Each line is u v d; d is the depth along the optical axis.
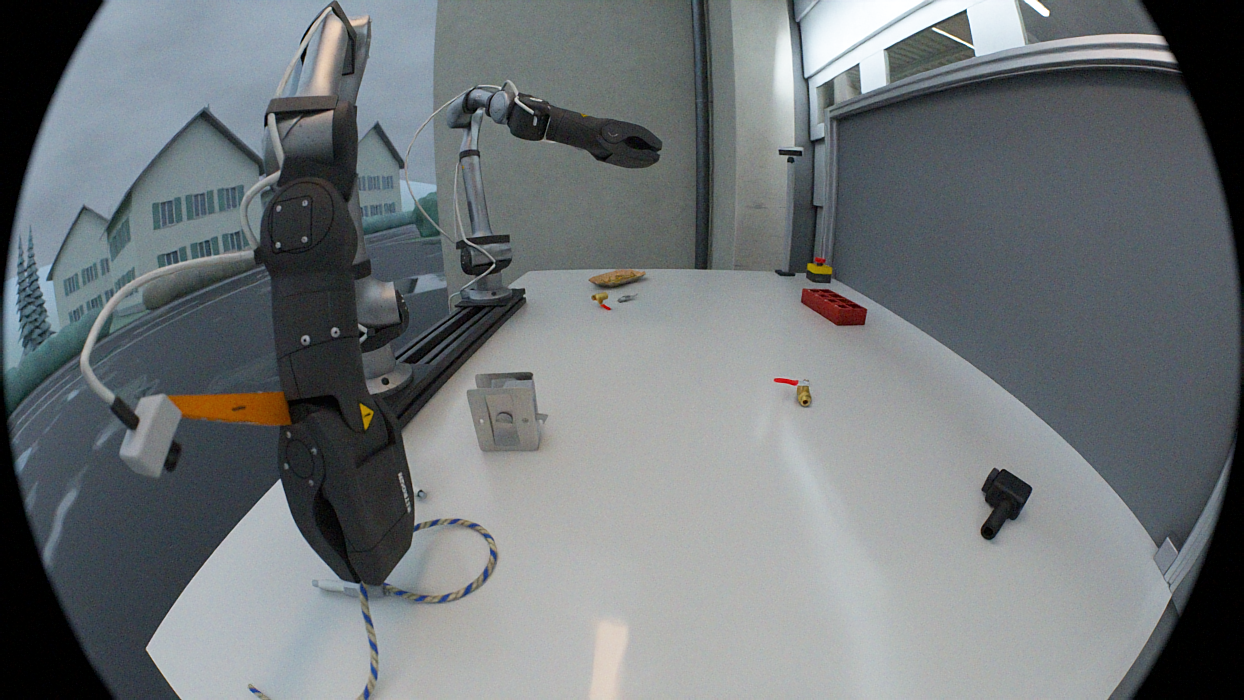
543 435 0.447
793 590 0.237
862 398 0.494
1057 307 0.333
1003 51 0.281
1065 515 0.193
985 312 0.525
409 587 0.237
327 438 0.173
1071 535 0.167
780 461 0.386
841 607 0.213
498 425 0.408
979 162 0.477
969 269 0.566
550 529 0.312
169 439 0.079
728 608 0.231
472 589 0.242
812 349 0.666
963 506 0.270
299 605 0.188
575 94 2.318
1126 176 0.132
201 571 0.165
